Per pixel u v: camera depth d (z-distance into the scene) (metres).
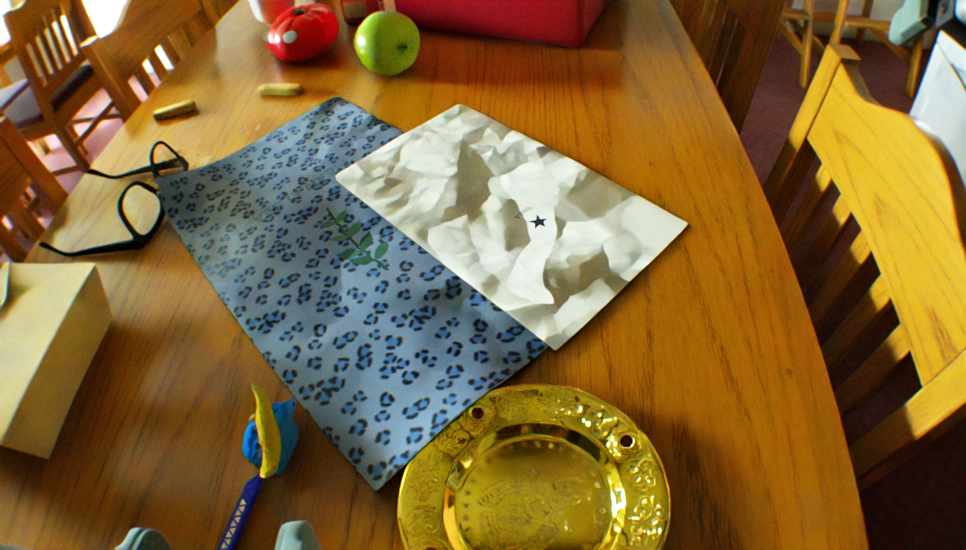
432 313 0.409
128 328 0.426
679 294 0.400
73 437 0.354
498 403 0.344
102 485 0.327
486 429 0.335
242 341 0.407
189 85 0.730
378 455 0.329
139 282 0.462
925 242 0.326
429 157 0.533
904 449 0.323
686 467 0.312
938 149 0.316
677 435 0.327
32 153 0.614
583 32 0.649
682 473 0.310
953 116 1.292
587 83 0.607
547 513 0.302
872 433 0.360
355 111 0.607
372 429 0.345
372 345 0.394
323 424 0.353
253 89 0.686
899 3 2.006
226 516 0.312
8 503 0.313
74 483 0.327
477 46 0.692
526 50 0.673
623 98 0.581
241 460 0.339
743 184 0.474
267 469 0.304
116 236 0.513
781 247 0.420
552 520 0.299
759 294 0.392
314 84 0.670
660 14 0.729
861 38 2.114
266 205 0.513
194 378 0.387
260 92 0.665
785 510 0.283
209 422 0.360
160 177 0.517
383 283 0.432
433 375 0.369
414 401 0.355
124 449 0.347
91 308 0.397
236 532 0.296
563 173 0.501
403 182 0.511
